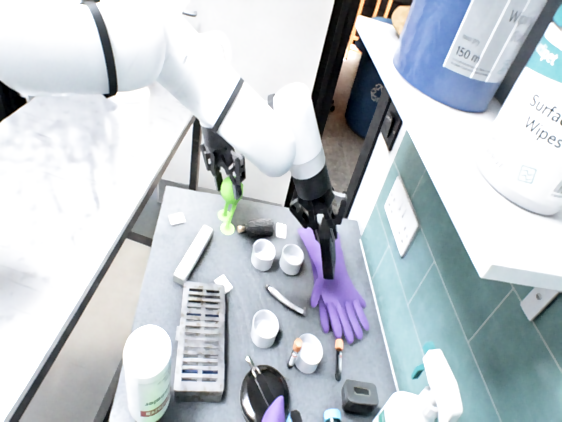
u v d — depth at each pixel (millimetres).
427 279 730
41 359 629
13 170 882
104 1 410
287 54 1773
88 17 383
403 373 778
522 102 362
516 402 502
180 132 1152
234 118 524
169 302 793
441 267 690
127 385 532
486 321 567
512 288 526
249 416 656
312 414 713
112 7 391
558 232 371
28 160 915
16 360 619
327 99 1968
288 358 777
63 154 959
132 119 1130
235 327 794
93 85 419
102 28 384
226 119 525
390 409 601
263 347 773
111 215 867
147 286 804
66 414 1151
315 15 1674
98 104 1137
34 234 783
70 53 391
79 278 742
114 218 864
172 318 770
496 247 328
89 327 1343
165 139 1106
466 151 440
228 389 704
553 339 460
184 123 1185
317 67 1811
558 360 452
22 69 388
